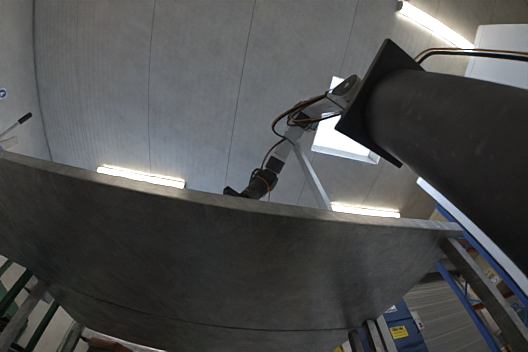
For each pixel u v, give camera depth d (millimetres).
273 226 397
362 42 2011
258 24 1962
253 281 493
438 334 2429
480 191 107
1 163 328
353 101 283
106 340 909
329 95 501
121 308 634
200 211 379
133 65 2133
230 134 2577
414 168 202
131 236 420
